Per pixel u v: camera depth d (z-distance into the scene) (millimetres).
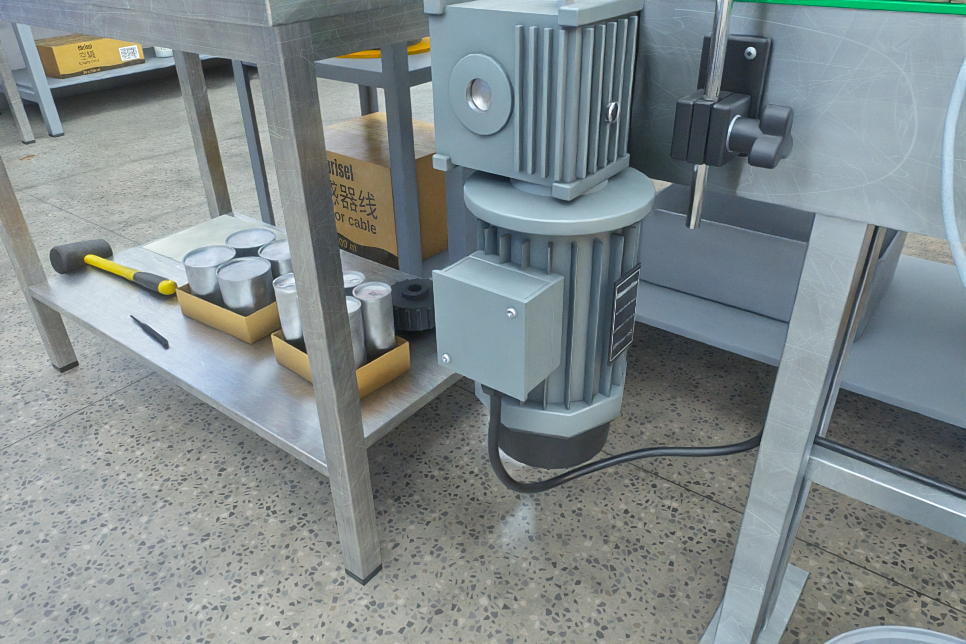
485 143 555
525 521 1071
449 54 540
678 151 545
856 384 1053
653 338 1507
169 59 3394
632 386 1361
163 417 1306
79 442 1249
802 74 523
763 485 702
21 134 2823
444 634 908
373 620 928
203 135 1526
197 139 1535
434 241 1631
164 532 1066
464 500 1111
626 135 559
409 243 1451
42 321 1374
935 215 508
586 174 539
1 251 1955
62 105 3395
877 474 684
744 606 786
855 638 602
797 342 617
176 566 1010
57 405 1343
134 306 1258
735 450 701
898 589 954
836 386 707
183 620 934
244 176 2457
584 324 586
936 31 463
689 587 963
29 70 2790
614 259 564
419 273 1506
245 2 584
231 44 667
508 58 510
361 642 901
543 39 486
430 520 1076
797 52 519
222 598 962
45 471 1186
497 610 938
